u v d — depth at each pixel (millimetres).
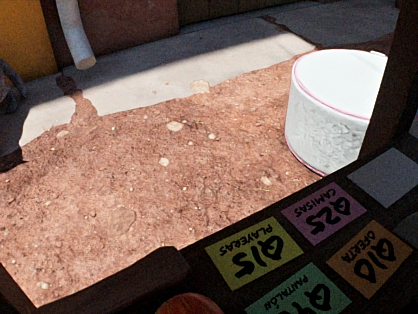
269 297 371
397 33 488
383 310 350
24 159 965
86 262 708
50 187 877
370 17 1713
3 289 337
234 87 1199
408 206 457
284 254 411
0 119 1117
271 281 388
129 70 1317
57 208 821
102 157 954
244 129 1024
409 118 562
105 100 1166
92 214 798
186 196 839
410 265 388
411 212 449
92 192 859
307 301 365
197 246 428
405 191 474
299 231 437
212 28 1598
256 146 965
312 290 374
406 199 466
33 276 683
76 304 331
